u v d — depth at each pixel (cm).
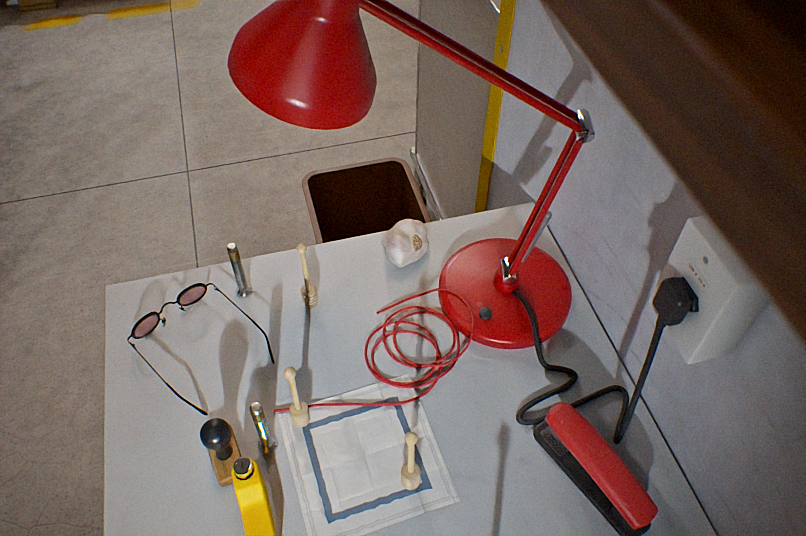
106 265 186.5
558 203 91.4
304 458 73.8
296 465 73.3
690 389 69.0
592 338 83.8
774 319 54.9
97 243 191.5
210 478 72.5
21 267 186.0
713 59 11.2
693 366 67.6
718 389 64.3
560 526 69.4
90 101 232.2
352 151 216.3
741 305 54.0
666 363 72.6
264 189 205.4
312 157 214.5
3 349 169.3
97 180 207.7
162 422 76.5
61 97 233.6
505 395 78.8
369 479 72.3
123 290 88.3
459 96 136.6
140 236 193.2
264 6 271.0
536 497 71.2
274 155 215.0
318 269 90.6
